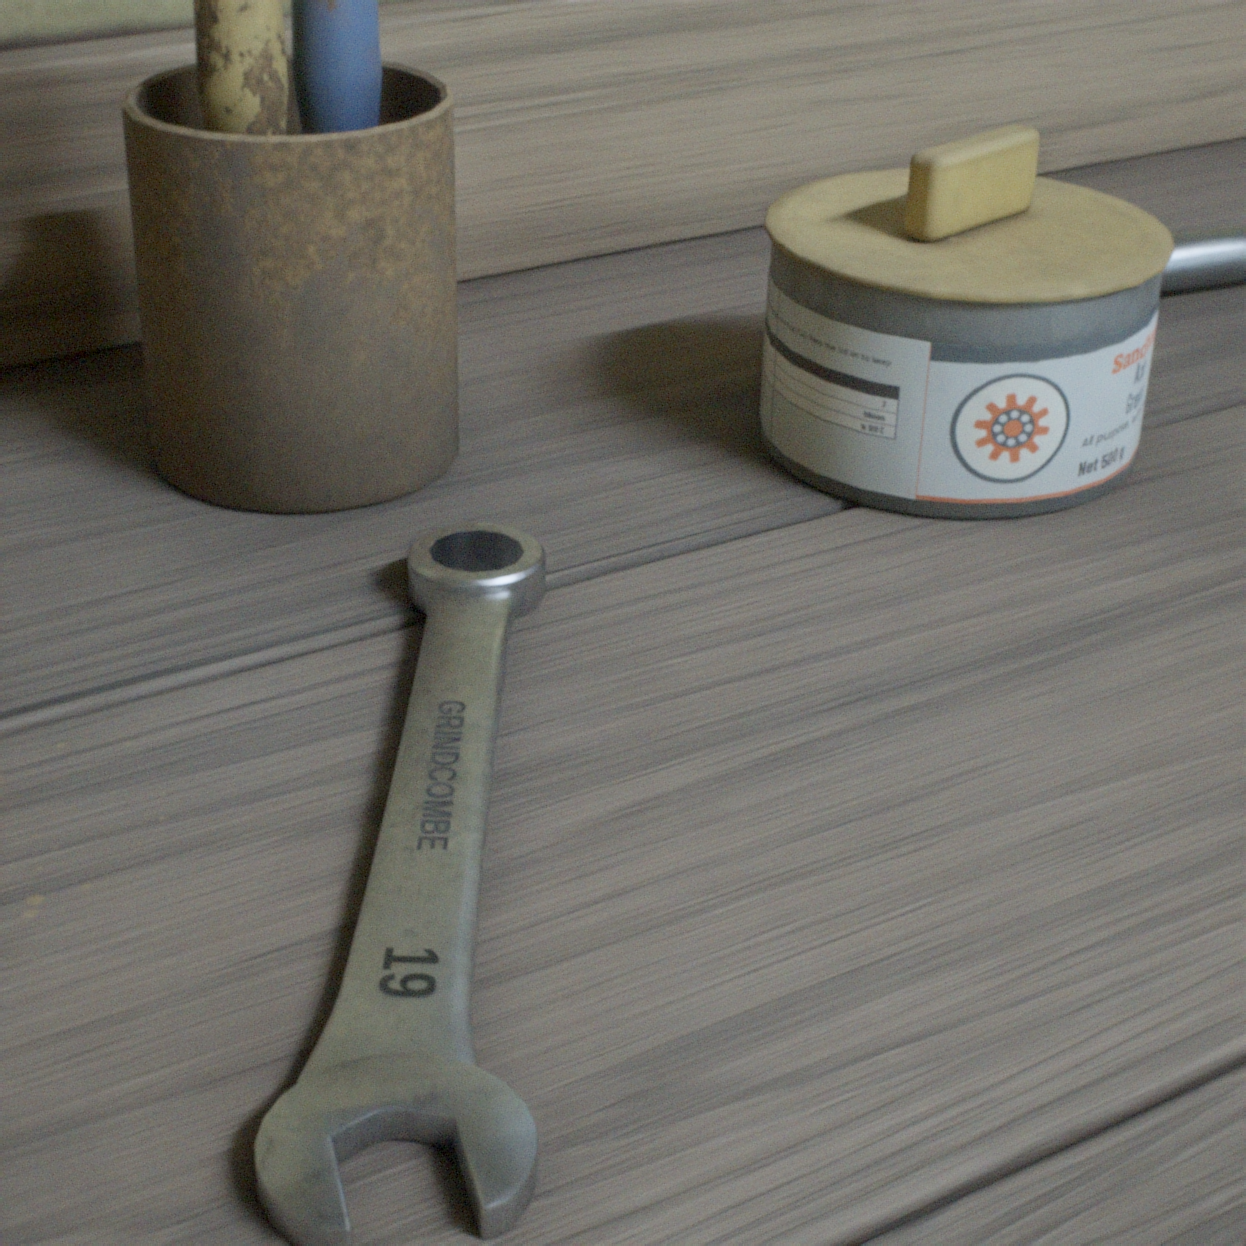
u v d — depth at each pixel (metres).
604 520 0.563
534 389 0.637
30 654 0.496
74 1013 0.386
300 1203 0.336
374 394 0.550
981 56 0.787
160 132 0.519
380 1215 0.344
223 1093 0.369
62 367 0.644
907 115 0.781
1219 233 0.712
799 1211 0.347
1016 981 0.400
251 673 0.491
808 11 0.738
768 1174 0.355
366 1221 0.343
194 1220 0.342
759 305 0.701
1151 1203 0.350
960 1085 0.375
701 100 0.731
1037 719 0.481
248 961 0.400
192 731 0.469
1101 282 0.541
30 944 0.403
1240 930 0.415
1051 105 0.816
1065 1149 0.362
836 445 0.569
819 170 0.771
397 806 0.432
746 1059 0.379
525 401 0.629
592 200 0.725
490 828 0.440
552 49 0.692
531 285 0.713
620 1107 0.368
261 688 0.486
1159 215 0.792
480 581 0.507
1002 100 0.802
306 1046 0.380
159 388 0.561
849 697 0.488
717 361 0.659
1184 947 0.410
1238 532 0.565
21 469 0.582
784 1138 0.362
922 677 0.496
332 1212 0.334
